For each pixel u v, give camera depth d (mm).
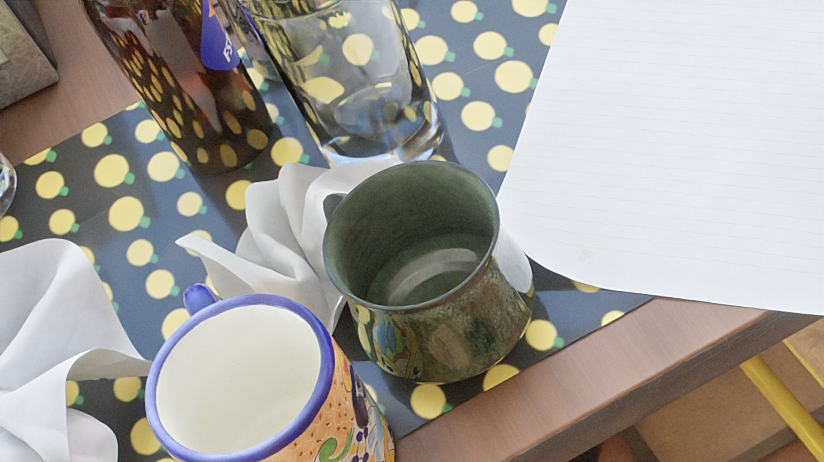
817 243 694
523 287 669
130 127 828
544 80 783
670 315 689
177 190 794
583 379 679
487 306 645
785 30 770
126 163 813
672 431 1508
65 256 701
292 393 692
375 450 644
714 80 760
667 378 675
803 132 730
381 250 698
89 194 805
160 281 761
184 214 783
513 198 742
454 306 628
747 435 1489
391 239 698
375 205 672
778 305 679
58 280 691
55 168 822
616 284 702
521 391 682
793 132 732
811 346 1004
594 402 671
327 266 639
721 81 759
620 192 732
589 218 727
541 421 671
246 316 631
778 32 770
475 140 771
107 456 664
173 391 624
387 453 660
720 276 693
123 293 761
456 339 647
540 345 692
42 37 859
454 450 672
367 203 667
